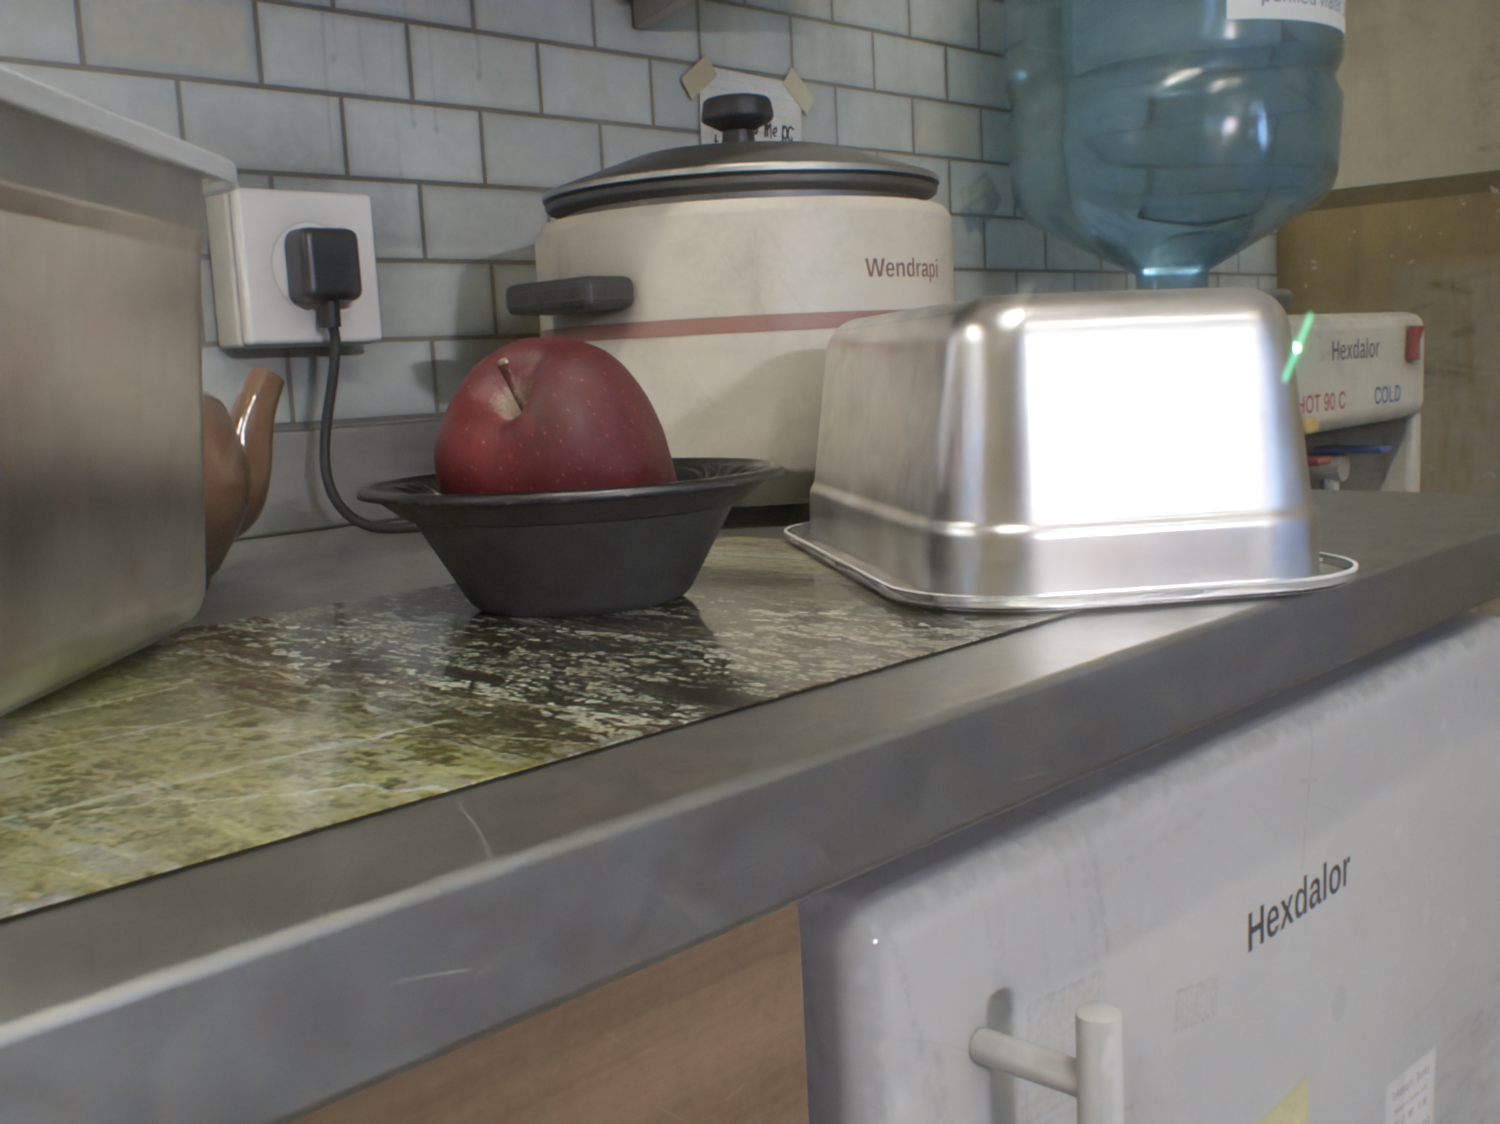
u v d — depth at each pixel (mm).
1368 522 664
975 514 484
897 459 545
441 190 929
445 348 939
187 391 482
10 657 367
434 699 388
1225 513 489
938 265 789
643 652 437
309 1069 236
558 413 473
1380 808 606
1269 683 479
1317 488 1317
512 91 963
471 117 942
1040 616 464
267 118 844
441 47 923
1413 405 1240
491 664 431
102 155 409
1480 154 1598
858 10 1201
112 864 265
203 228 486
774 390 738
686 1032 339
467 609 535
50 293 383
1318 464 1105
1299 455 500
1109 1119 376
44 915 245
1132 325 484
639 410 489
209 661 458
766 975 358
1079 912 441
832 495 639
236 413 690
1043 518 479
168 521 469
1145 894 470
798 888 319
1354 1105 606
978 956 405
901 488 537
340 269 814
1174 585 487
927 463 507
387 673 425
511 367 501
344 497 878
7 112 356
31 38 750
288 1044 233
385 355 908
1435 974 666
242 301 804
